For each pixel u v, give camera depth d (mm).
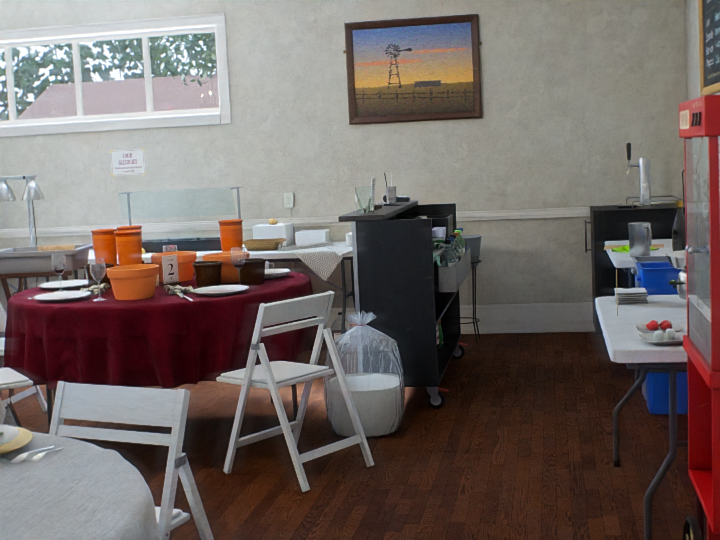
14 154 8567
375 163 8079
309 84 8095
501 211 7946
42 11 8390
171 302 4838
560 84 7782
